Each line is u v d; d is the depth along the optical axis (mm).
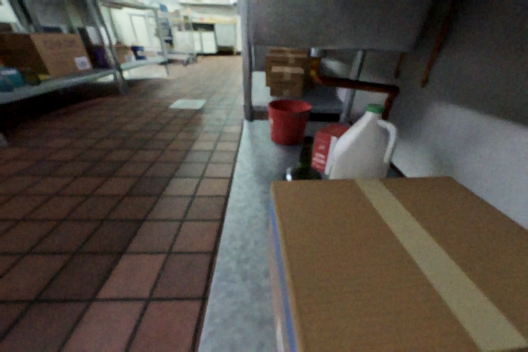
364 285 223
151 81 3090
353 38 578
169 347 505
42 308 564
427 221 307
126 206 900
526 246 275
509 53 531
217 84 3099
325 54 801
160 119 1791
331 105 1389
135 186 1016
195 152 1327
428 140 787
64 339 511
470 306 209
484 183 588
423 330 190
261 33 567
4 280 621
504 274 240
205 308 580
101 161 1197
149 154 1282
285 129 939
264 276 450
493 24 569
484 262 253
